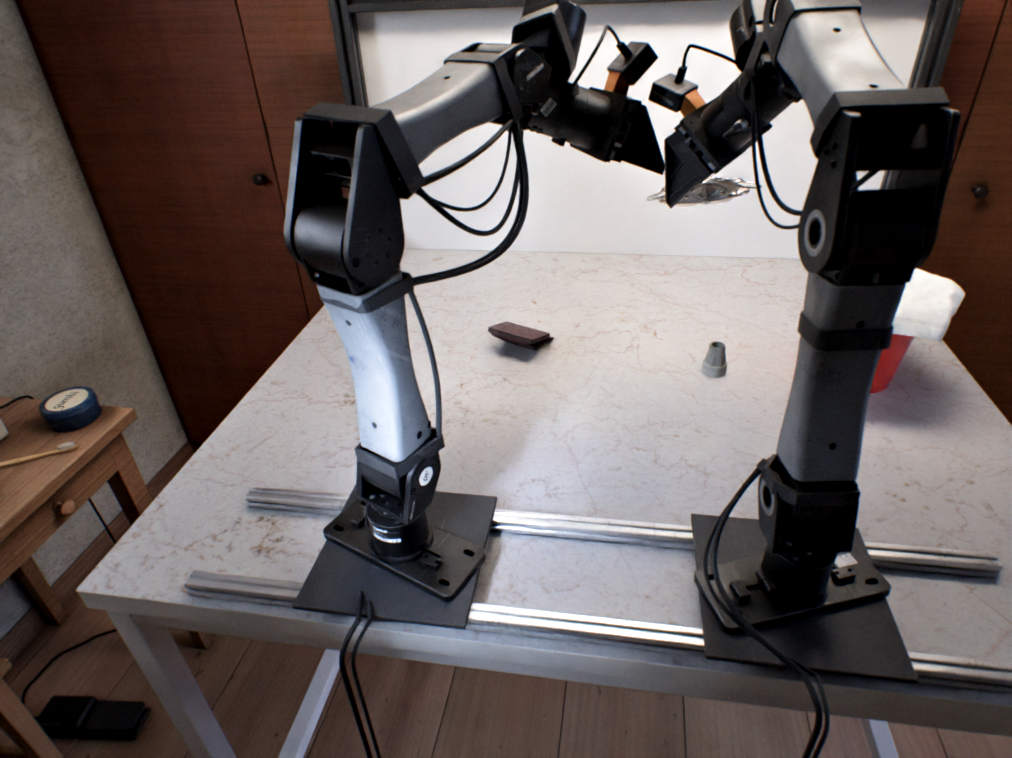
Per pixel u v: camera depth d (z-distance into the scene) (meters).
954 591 0.691
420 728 1.474
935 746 1.395
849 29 0.543
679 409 0.987
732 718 1.465
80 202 1.787
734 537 0.733
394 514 0.677
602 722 1.470
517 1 1.227
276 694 1.557
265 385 1.090
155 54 1.563
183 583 0.717
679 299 1.301
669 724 1.460
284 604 0.705
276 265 1.829
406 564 0.706
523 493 0.845
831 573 0.669
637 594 0.704
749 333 1.175
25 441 1.224
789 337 1.157
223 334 2.002
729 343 1.147
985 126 1.326
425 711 1.508
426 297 1.354
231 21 1.488
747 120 0.697
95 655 1.665
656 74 1.292
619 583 0.718
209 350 2.049
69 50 1.596
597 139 0.734
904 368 1.058
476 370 1.104
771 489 0.610
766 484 0.623
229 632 0.751
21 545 1.105
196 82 1.582
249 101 1.584
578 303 1.303
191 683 0.890
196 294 1.937
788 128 1.306
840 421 0.569
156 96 1.620
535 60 0.633
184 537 0.802
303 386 1.083
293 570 0.751
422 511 0.686
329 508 0.822
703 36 1.242
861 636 0.622
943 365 1.061
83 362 1.833
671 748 1.415
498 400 1.026
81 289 1.810
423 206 1.526
